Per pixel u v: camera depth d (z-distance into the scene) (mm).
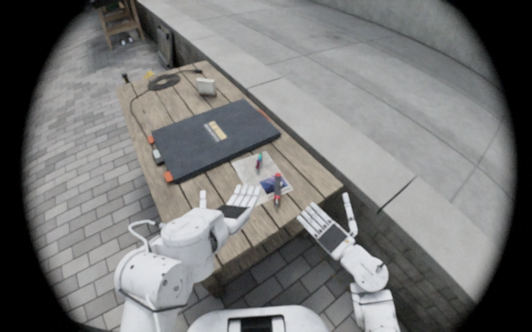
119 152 1704
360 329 998
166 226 370
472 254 693
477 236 739
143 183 1518
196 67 1496
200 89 1229
